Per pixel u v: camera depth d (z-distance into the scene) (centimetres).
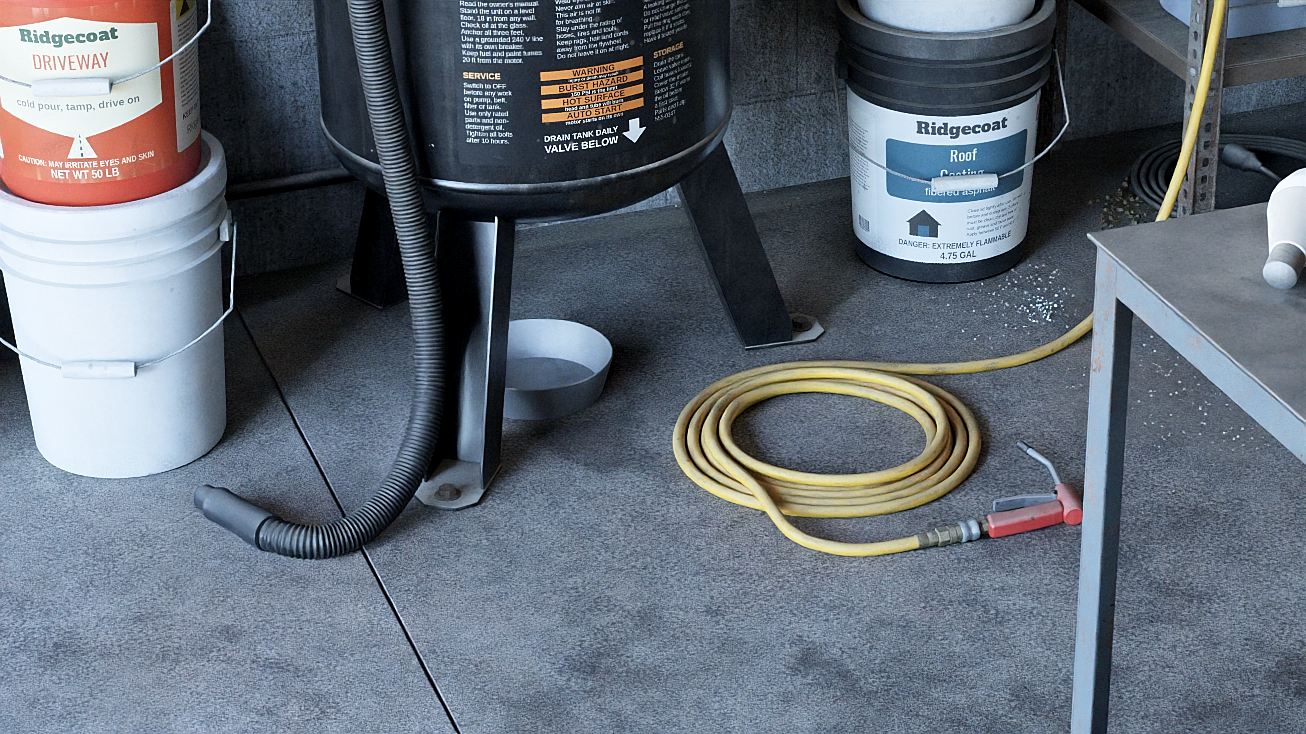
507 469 365.8
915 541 345.8
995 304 403.6
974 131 397.2
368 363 391.6
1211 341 204.7
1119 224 425.6
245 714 319.6
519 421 376.7
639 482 362.4
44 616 337.8
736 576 342.7
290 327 401.3
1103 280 220.4
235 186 406.0
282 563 347.1
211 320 363.7
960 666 325.3
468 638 332.1
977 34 390.2
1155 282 212.8
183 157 352.5
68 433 363.2
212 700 322.1
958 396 380.5
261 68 403.6
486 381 357.5
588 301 406.7
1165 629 331.1
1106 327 221.3
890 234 407.6
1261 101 461.7
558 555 347.6
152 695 323.1
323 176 409.3
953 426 371.3
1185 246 218.0
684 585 341.2
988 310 402.0
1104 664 238.0
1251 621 332.2
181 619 336.7
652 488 361.1
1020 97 397.1
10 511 358.9
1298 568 342.0
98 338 355.0
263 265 416.3
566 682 324.0
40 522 356.5
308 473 365.9
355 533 346.7
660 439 371.9
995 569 343.0
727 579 342.2
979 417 375.4
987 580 341.0
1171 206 397.0
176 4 343.4
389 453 370.0
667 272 414.3
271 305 407.4
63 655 330.5
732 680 323.7
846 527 352.0
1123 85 451.7
